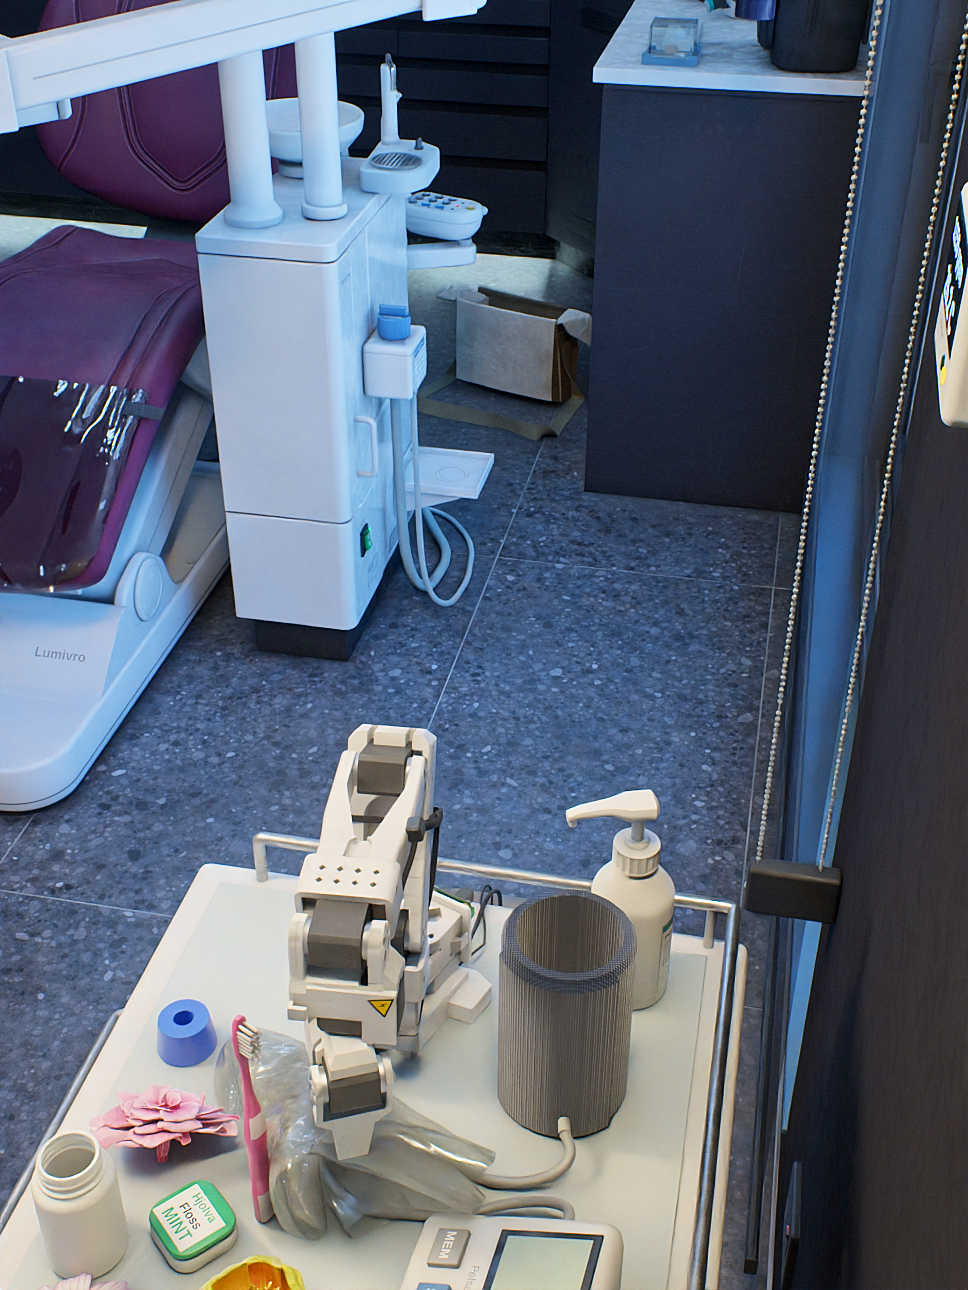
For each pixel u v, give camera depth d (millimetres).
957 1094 631
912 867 866
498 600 3181
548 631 3084
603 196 3185
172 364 2722
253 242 2509
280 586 2884
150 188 3296
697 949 1134
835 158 3049
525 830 2575
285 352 2608
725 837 2563
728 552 3349
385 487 3007
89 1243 887
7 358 2725
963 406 725
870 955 1038
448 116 4636
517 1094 982
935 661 874
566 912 985
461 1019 1070
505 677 2949
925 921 786
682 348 3333
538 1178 951
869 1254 860
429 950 987
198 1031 1030
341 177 2786
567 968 1013
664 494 3538
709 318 3283
